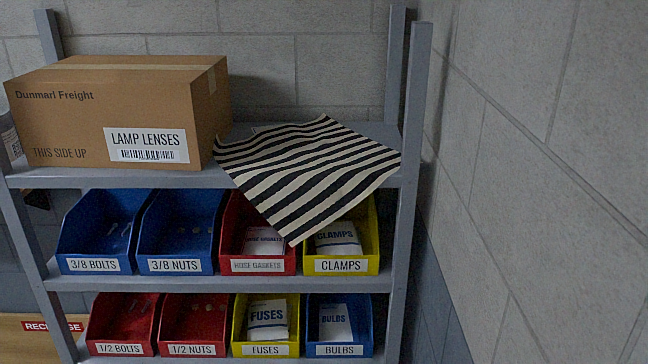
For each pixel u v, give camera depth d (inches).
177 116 37.03
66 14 45.89
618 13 14.10
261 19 46.32
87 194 49.63
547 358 18.84
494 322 25.01
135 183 38.71
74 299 63.58
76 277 44.37
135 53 47.81
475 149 28.36
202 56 44.98
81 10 45.73
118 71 39.47
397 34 45.31
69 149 39.13
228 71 48.78
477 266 27.96
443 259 36.19
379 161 40.99
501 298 24.03
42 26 44.69
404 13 44.38
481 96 27.20
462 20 30.86
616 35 14.23
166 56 45.13
